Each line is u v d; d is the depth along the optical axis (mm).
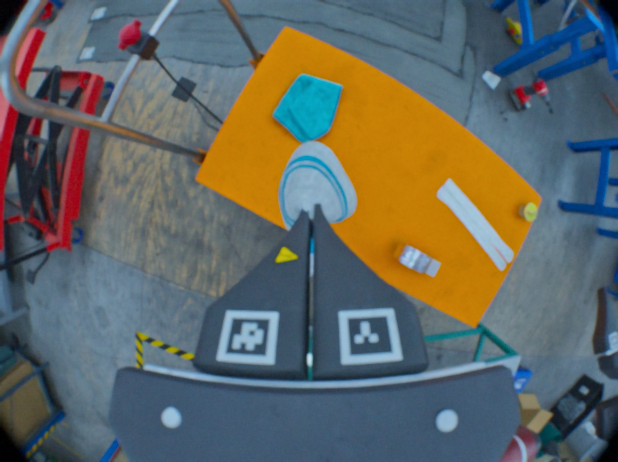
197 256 1162
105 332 1233
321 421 54
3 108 436
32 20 129
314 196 151
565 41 538
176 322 1215
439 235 618
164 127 1069
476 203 606
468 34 998
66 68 981
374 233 615
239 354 74
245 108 569
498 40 995
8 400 788
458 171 594
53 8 873
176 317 1211
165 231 1143
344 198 234
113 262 1166
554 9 918
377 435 50
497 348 1269
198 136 1080
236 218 1138
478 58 1020
